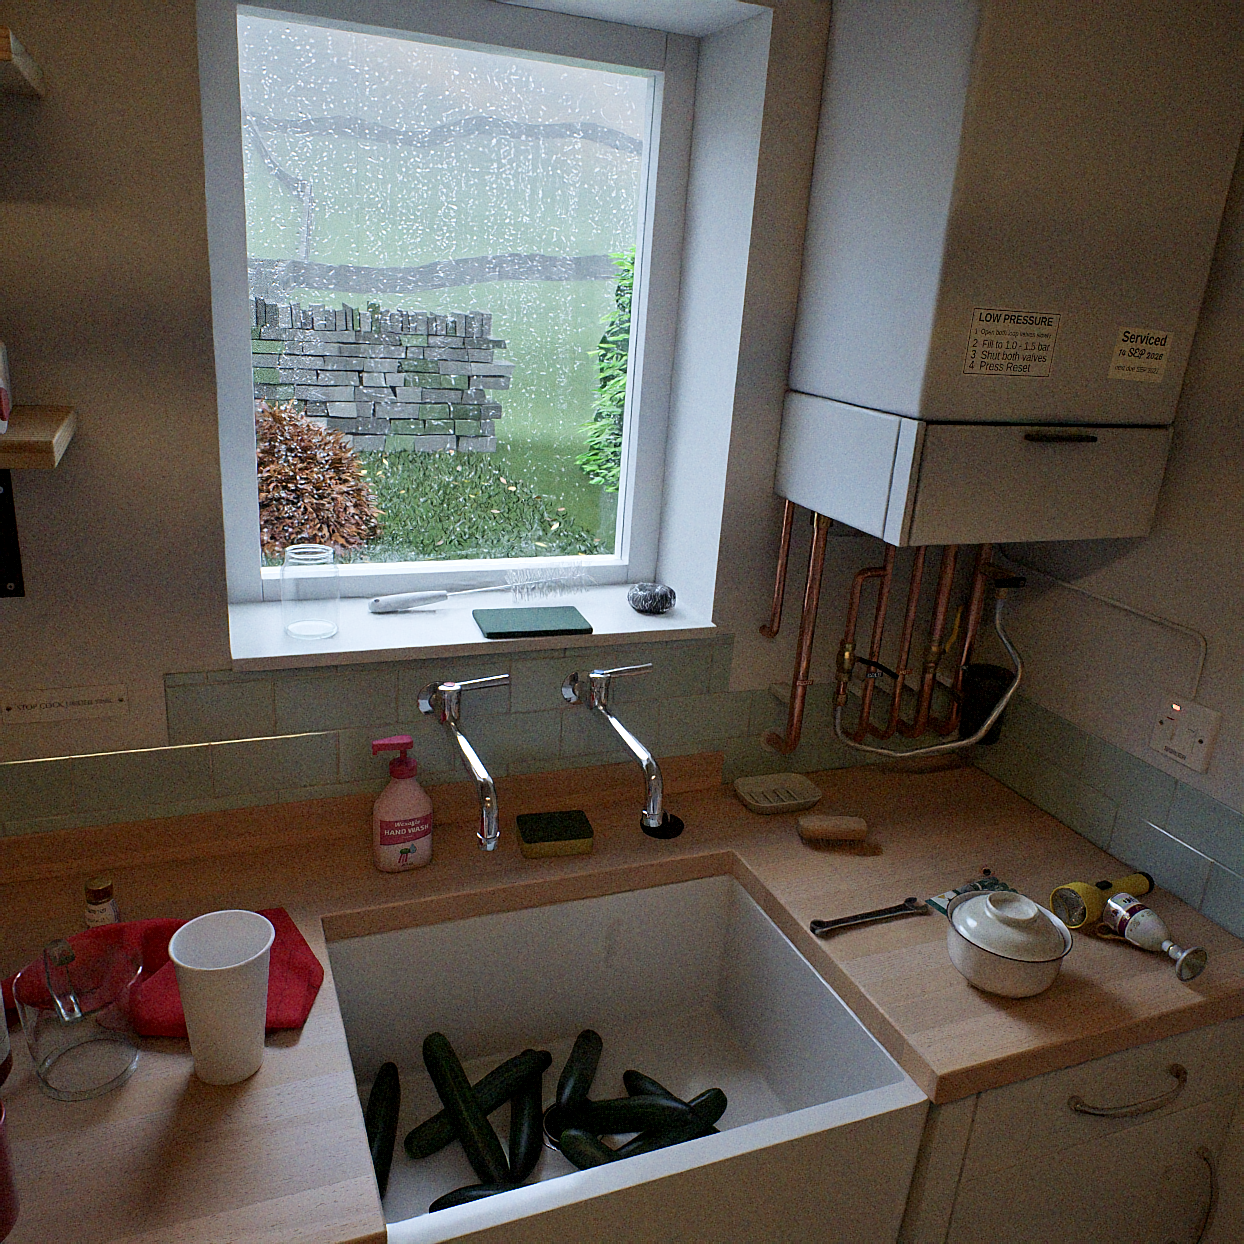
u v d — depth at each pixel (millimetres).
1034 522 1260
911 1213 1132
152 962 1073
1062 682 1534
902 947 1221
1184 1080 1197
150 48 1019
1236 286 1245
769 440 1428
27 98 995
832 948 1210
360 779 1352
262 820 1311
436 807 1400
